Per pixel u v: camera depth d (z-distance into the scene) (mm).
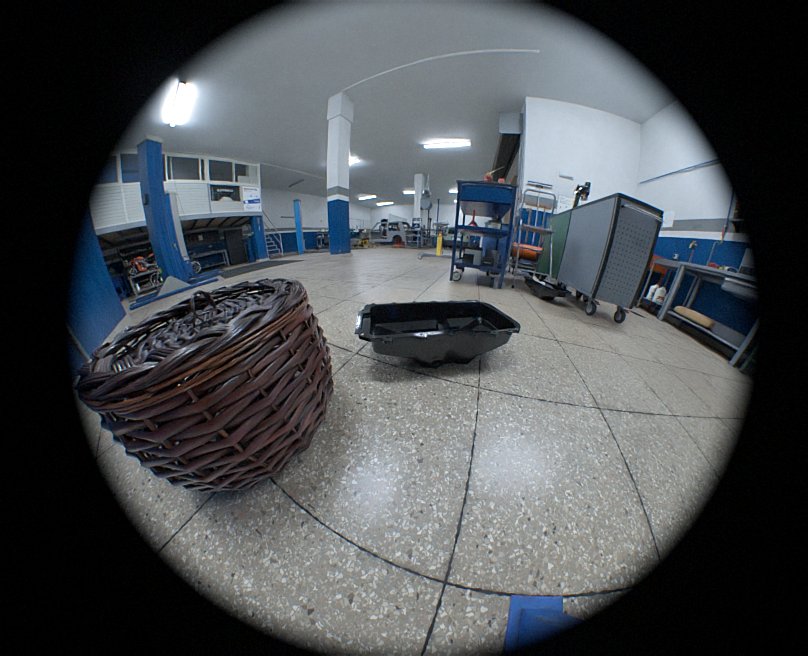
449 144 3881
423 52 979
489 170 5417
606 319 928
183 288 1437
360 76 1418
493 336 415
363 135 3487
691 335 693
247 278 1855
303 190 7659
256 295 278
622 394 318
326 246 11544
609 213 639
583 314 985
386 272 1830
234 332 111
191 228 3305
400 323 584
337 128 2208
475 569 93
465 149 4142
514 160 3286
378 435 295
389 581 84
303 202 8460
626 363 449
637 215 512
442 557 112
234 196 3391
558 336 671
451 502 184
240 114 1389
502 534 130
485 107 2108
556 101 1313
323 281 1444
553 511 139
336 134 2282
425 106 2339
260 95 1181
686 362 359
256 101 1273
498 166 3880
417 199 7391
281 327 163
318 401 216
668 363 391
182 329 129
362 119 2744
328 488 190
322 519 145
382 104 2261
